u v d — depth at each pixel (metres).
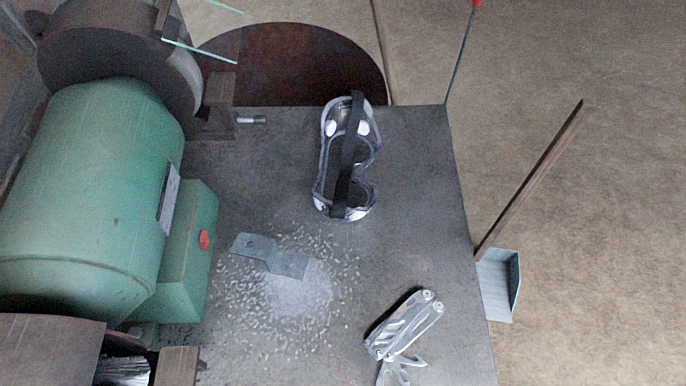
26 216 0.333
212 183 0.603
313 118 0.663
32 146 0.382
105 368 0.310
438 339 0.498
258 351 0.491
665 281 1.460
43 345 0.272
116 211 0.356
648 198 1.620
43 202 0.337
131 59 0.441
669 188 1.642
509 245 1.524
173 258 0.455
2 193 0.587
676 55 1.988
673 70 1.944
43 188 0.345
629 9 2.153
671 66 1.956
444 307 0.497
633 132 1.776
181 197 0.493
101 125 0.381
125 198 0.366
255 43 1.251
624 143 1.749
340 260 0.546
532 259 1.498
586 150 1.731
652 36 2.055
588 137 1.764
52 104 0.400
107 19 0.412
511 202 1.144
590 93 1.884
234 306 0.517
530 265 1.487
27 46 0.651
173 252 0.459
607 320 1.394
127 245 0.355
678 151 1.727
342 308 0.515
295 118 0.663
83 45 0.425
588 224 1.566
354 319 0.509
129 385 0.364
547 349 1.349
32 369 0.265
